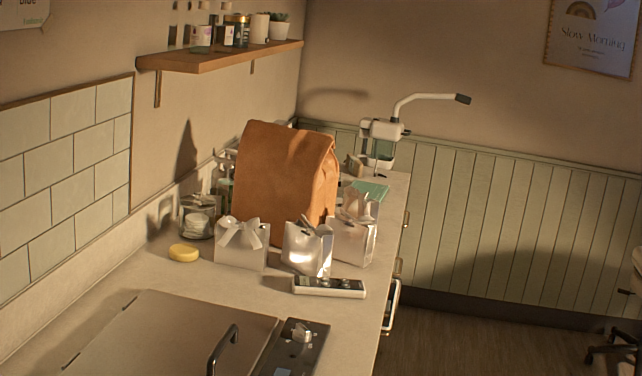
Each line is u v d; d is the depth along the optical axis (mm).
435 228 2958
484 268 2967
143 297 1126
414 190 2927
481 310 3033
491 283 2981
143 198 1402
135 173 1338
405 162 2899
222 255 1346
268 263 1387
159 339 996
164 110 1439
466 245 2953
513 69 2693
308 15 2801
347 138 2919
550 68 2658
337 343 1091
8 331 887
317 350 1032
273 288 1272
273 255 1433
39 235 972
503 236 2905
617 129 2668
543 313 2976
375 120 2529
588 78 2634
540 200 2823
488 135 2798
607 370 2604
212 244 1450
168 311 1090
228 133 1972
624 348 2592
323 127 2921
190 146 1654
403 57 2775
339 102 2888
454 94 2422
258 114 2296
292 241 1369
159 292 1154
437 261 3003
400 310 3046
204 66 1244
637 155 2679
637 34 2514
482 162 2829
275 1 2245
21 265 923
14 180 875
